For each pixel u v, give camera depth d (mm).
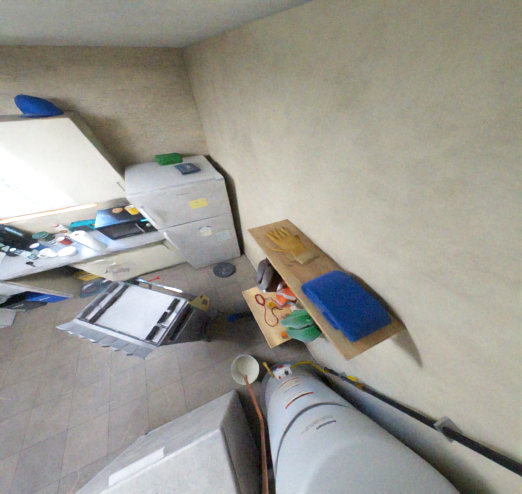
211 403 1399
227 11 398
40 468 1259
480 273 298
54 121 994
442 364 445
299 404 814
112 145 1408
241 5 360
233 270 2402
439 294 374
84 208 1768
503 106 209
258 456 1234
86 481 1217
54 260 1608
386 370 684
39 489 1196
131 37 718
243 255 2663
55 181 1245
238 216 1884
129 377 1625
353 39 308
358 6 283
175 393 1542
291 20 392
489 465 457
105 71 1077
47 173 1188
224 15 428
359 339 454
